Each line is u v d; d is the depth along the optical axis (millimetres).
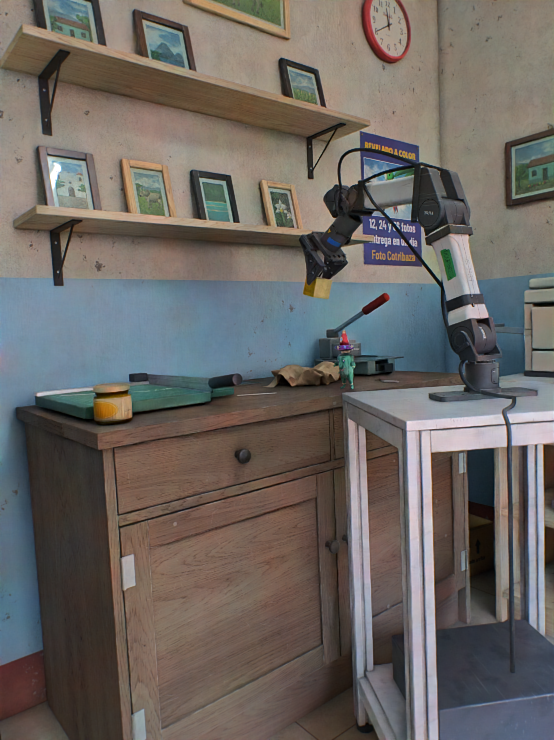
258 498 1226
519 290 2225
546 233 2125
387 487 1504
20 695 1436
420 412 962
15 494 1412
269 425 1239
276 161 1895
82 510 1117
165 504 1086
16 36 1239
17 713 1432
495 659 1153
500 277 2283
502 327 2064
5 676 1412
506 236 2250
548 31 2057
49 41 1246
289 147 1928
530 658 1151
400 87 2272
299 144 1955
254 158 1837
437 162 2441
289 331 1951
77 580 1179
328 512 1360
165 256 1647
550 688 1056
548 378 1651
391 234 2266
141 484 1054
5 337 1386
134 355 1599
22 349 1412
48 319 1449
